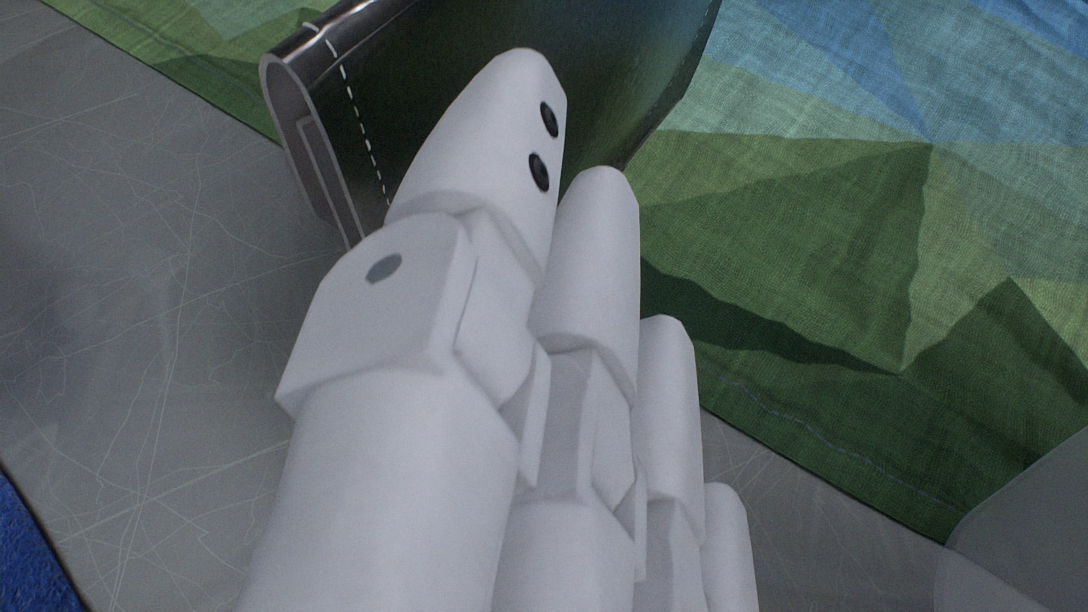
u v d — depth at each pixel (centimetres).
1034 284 20.2
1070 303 20.0
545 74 7.9
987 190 21.6
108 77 22.9
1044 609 16.5
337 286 5.6
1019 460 18.0
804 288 20.0
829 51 23.9
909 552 17.0
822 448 18.0
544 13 12.9
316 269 20.0
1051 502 17.5
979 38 24.4
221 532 16.9
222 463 17.6
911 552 17.0
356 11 9.5
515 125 6.9
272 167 21.5
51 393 18.3
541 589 5.5
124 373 18.5
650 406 9.1
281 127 10.3
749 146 22.1
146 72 23.0
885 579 16.8
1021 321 19.7
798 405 18.5
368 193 11.5
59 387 18.3
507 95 7.2
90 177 21.2
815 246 20.6
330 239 20.4
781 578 16.7
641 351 9.9
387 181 11.8
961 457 18.0
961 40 24.3
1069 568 16.8
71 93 22.6
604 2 14.1
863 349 19.2
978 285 20.1
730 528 10.1
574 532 5.9
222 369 18.7
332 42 9.3
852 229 20.9
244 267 20.0
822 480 17.7
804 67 23.6
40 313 19.2
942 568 16.9
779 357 19.0
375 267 5.5
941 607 16.5
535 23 12.8
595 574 5.8
